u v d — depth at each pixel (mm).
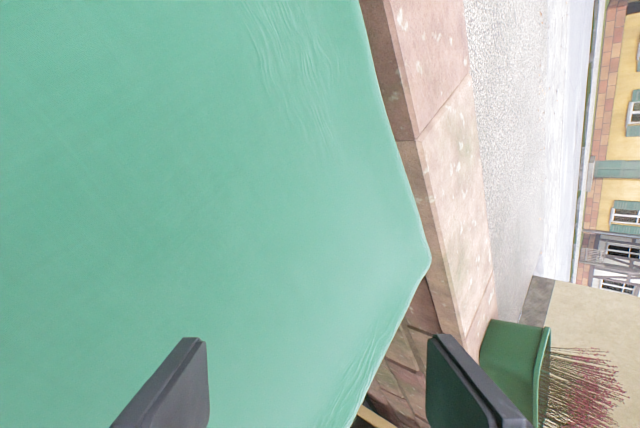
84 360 173
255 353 262
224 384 243
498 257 3936
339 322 343
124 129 174
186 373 89
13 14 138
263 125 240
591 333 4961
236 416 255
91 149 164
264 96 237
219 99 212
